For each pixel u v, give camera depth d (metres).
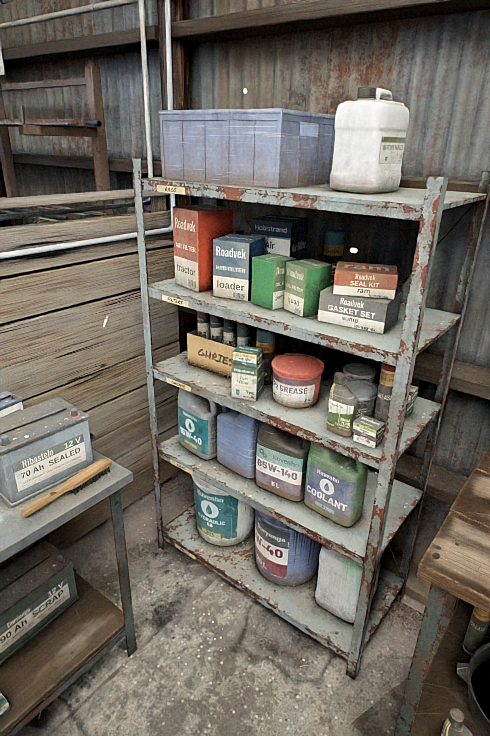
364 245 1.865
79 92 2.552
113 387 2.173
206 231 1.638
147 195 2.033
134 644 1.802
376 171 1.271
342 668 1.777
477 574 1.091
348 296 1.386
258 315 1.495
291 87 1.833
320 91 1.781
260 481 1.815
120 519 1.555
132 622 1.756
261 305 1.575
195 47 2.040
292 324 1.428
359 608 1.611
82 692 1.678
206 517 2.119
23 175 3.072
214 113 1.416
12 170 2.802
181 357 1.990
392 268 1.403
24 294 1.727
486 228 1.574
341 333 1.370
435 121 1.570
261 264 1.525
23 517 1.303
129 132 2.423
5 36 2.766
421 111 1.596
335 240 1.641
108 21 2.275
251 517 2.179
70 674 1.577
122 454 2.352
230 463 1.911
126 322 2.131
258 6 1.823
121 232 1.981
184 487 2.679
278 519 1.721
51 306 1.823
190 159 1.523
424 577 1.116
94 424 2.145
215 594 2.054
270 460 1.750
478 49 1.449
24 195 3.158
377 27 1.588
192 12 1.991
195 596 2.048
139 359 2.252
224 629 1.908
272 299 1.531
